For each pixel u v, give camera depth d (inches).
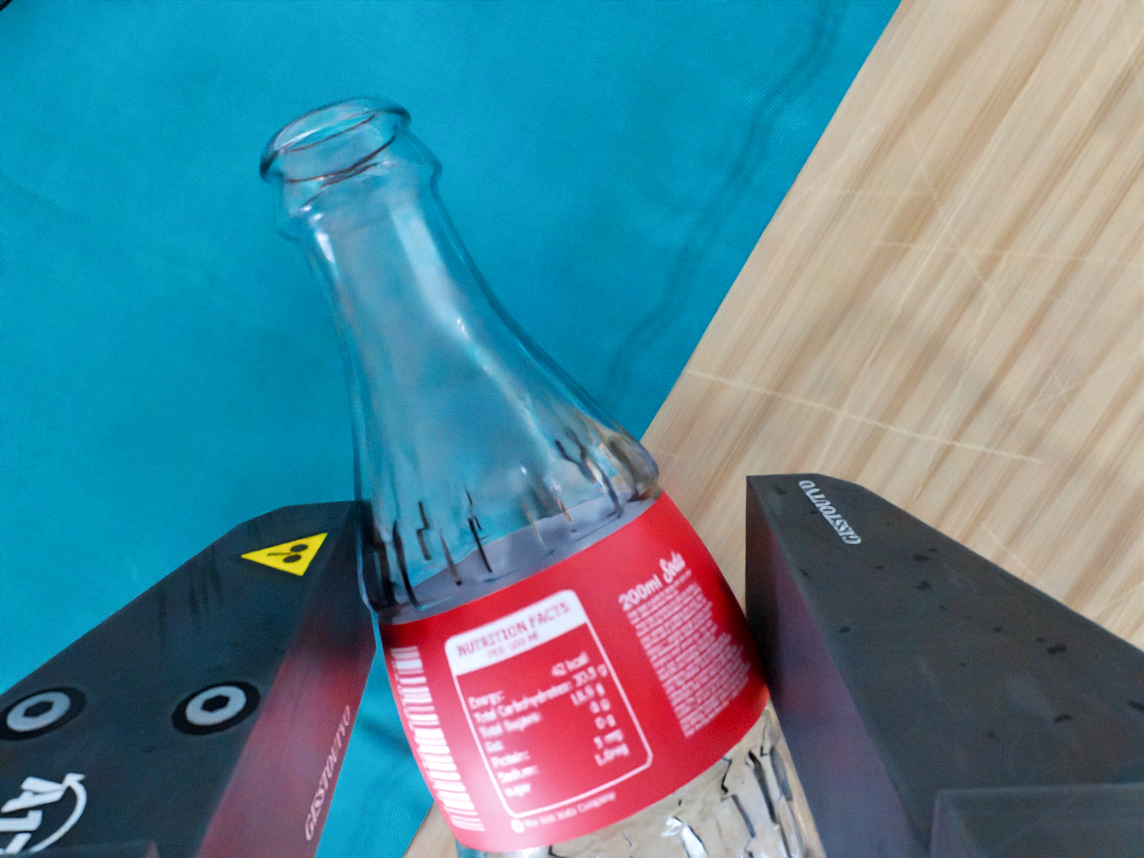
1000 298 6.26
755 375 6.38
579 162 6.24
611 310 6.33
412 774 6.75
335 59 6.22
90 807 3.26
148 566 6.65
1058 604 4.07
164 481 6.58
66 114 6.32
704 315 6.31
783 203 6.24
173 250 6.35
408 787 6.76
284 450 6.52
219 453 6.54
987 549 6.44
